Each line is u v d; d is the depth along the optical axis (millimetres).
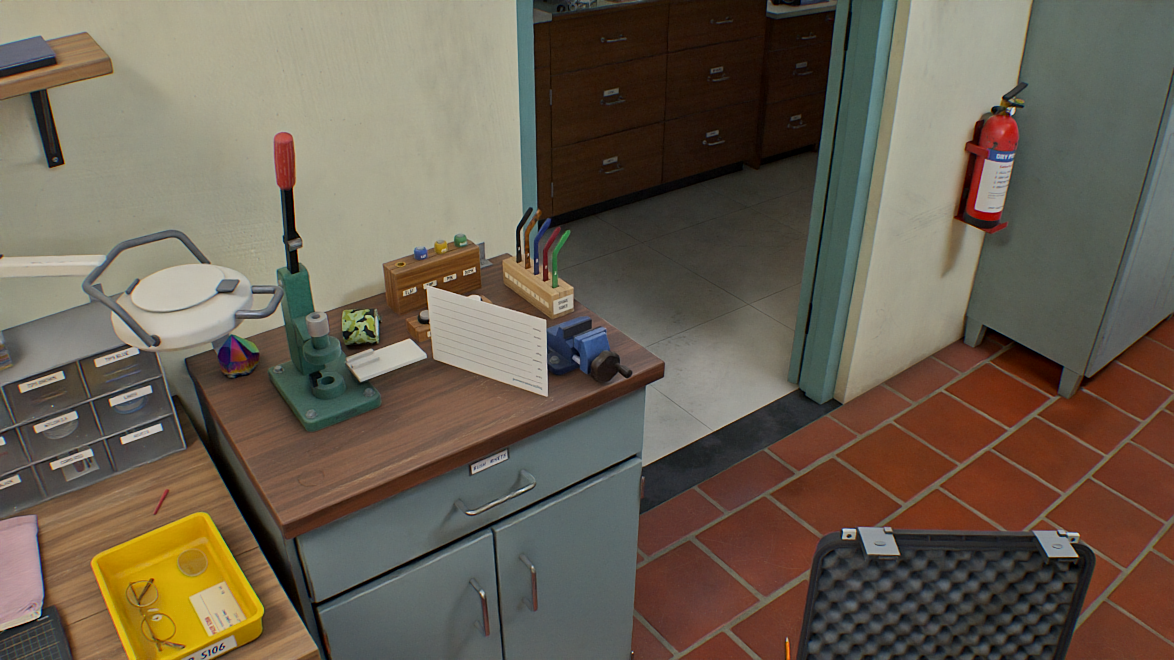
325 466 1164
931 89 2264
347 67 1336
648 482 2413
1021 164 2592
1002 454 2482
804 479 2414
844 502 2333
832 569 1542
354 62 1339
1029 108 2508
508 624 1459
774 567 2145
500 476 1290
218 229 1328
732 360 2905
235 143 1285
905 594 1546
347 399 1259
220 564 1084
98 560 1038
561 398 1289
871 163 2312
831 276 2498
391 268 1456
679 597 2071
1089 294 2531
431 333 1349
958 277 2803
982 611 1551
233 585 1054
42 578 1058
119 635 989
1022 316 2755
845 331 2599
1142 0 2114
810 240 2524
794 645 1942
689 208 3903
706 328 3071
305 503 1103
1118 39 2208
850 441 2551
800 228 3735
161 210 1262
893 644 1586
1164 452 2460
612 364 1299
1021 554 1492
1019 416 2630
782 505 2332
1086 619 1956
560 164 3546
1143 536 2173
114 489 1206
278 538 1161
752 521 2281
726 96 3916
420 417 1253
